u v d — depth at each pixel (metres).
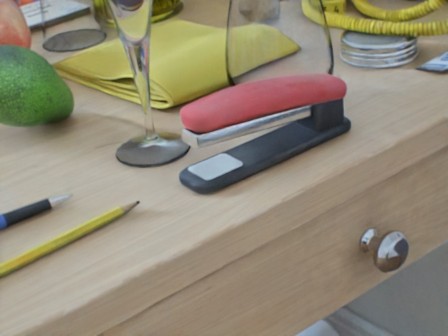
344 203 0.643
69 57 0.866
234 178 0.612
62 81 0.726
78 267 0.538
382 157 0.642
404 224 0.701
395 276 1.336
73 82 0.831
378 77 0.763
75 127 0.734
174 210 0.590
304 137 0.652
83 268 0.537
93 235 0.571
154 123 0.724
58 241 0.558
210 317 0.589
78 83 0.827
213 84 0.755
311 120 0.657
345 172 0.620
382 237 0.649
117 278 0.523
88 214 0.597
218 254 0.564
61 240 0.559
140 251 0.548
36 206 0.598
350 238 0.661
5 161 0.688
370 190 0.658
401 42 0.777
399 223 0.696
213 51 0.790
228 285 0.590
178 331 0.573
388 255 0.645
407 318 1.351
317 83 0.640
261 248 0.600
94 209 0.603
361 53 0.781
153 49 0.858
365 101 0.720
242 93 0.609
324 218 0.634
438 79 0.745
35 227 0.589
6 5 0.830
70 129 0.731
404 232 0.704
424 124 0.669
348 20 0.813
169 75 0.750
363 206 0.659
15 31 0.825
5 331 0.487
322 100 0.644
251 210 0.579
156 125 0.720
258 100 0.605
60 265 0.543
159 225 0.574
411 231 0.710
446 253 1.227
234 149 0.646
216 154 0.642
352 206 0.650
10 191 0.640
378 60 0.778
